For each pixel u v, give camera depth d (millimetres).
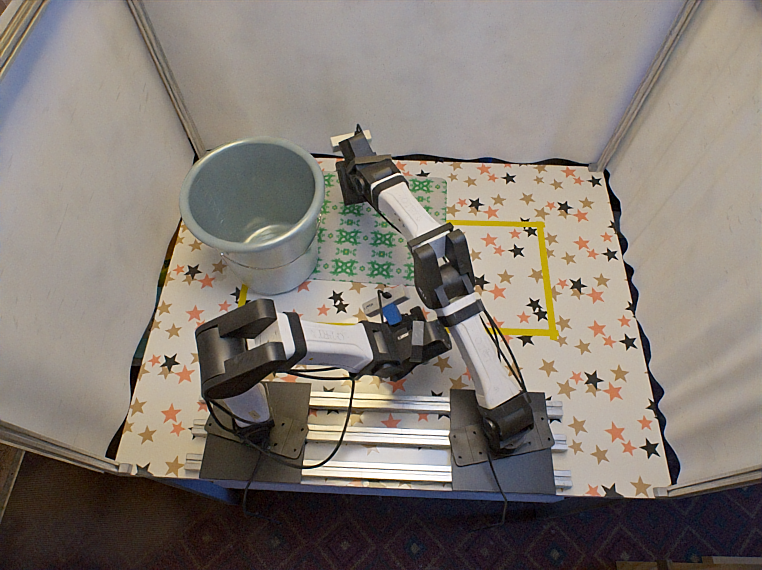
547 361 1104
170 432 1031
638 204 1180
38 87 772
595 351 1114
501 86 1183
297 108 1255
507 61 1122
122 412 1032
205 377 638
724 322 855
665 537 1685
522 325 1145
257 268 981
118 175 1011
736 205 839
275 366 632
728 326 848
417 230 859
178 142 1279
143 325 1131
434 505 1738
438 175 1360
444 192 1327
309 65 1135
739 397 812
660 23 1014
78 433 916
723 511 1722
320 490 1550
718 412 859
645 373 1089
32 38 752
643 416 1044
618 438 1023
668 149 1066
